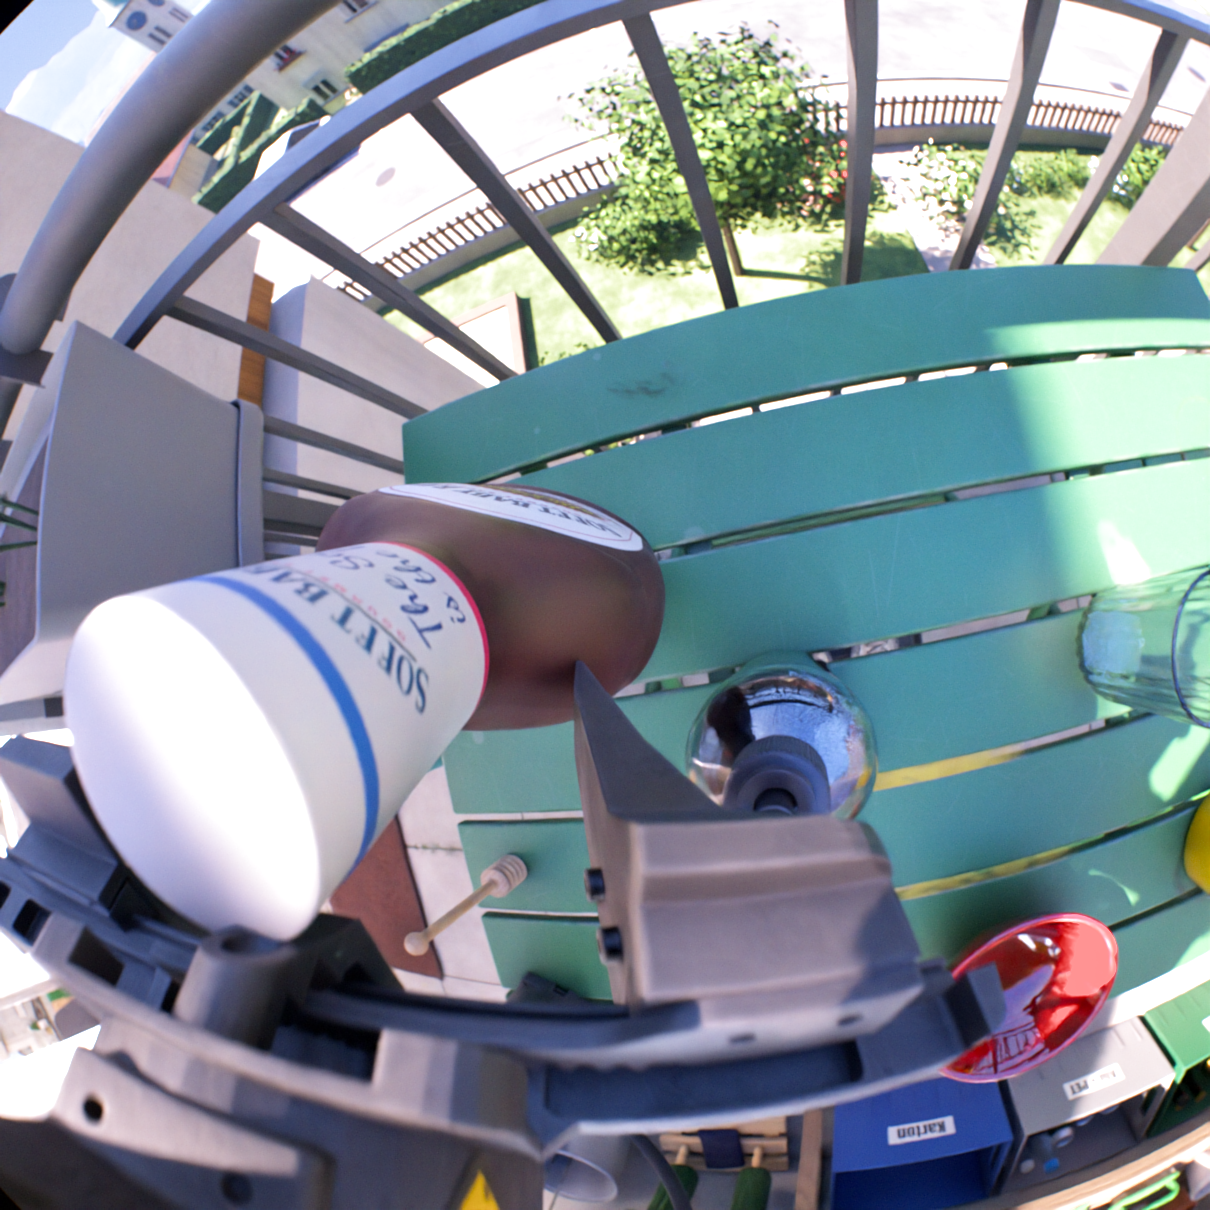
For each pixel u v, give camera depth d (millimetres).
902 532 260
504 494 164
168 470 216
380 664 57
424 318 315
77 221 104
